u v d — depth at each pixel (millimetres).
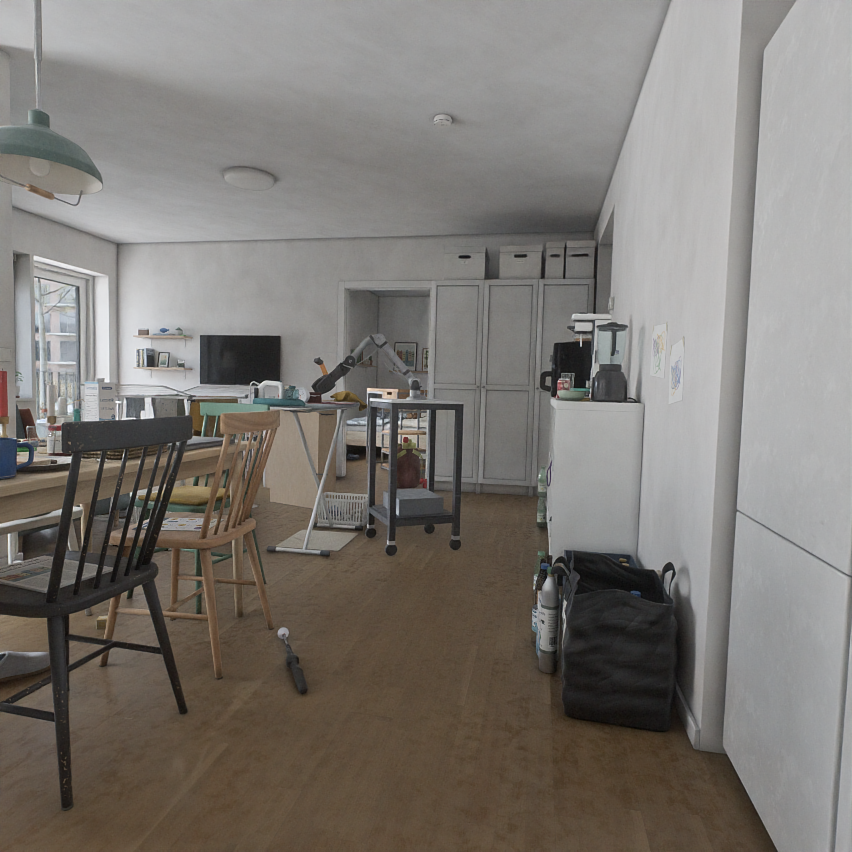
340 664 2045
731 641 1523
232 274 6529
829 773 1007
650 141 2738
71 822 1280
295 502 4773
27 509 1410
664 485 2160
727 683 1541
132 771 1453
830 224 1077
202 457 2035
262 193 4889
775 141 1354
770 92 1397
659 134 2520
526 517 4551
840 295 1031
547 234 5858
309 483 4685
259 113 3458
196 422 3567
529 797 1397
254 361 6460
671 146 2263
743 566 1456
